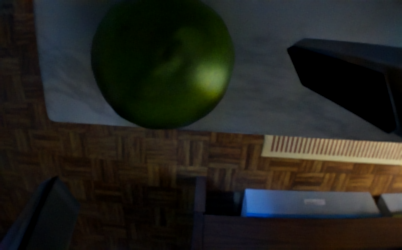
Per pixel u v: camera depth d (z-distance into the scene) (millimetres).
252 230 1114
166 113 145
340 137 230
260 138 1253
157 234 1547
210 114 225
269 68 206
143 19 131
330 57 54
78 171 1374
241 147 1276
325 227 1128
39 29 197
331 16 187
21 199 1490
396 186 1355
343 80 51
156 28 131
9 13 1031
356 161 1286
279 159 1298
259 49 200
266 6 187
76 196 1451
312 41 64
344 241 1067
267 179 1350
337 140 1236
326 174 1328
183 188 1391
